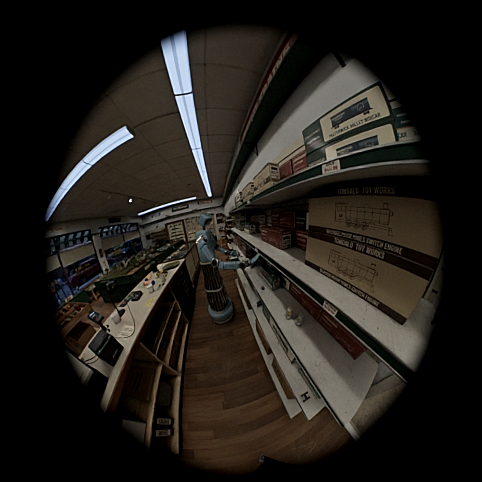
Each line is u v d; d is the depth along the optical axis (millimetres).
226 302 1437
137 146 709
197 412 295
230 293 2109
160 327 685
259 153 949
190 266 2189
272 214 812
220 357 907
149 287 760
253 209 1473
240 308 1699
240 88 481
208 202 6681
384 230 89
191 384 547
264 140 777
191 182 3291
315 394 227
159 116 499
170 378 489
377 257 111
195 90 389
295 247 594
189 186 3629
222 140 1497
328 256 266
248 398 476
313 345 329
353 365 149
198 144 1370
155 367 382
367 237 134
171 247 3828
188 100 463
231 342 1109
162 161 1470
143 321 452
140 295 694
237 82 398
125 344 236
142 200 2908
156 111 408
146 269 1987
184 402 347
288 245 585
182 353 806
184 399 376
